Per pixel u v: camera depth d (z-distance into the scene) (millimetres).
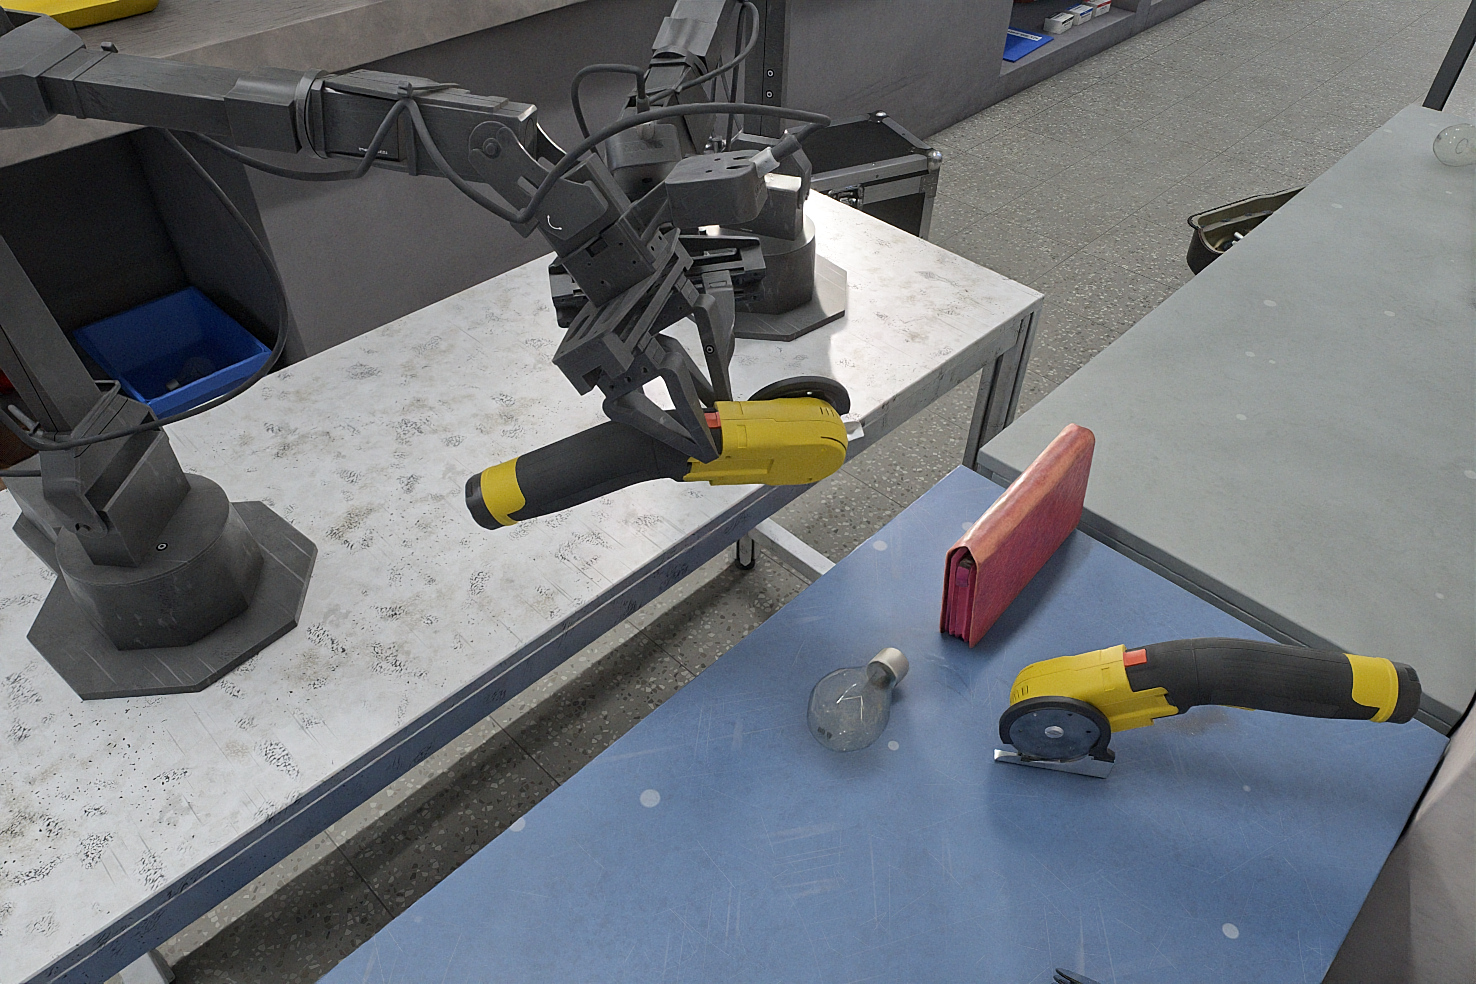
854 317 1164
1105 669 678
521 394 1050
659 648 1818
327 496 933
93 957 650
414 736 772
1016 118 3548
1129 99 3687
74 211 2236
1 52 531
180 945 1422
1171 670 655
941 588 857
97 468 713
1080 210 3056
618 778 720
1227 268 1250
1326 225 1334
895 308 1179
